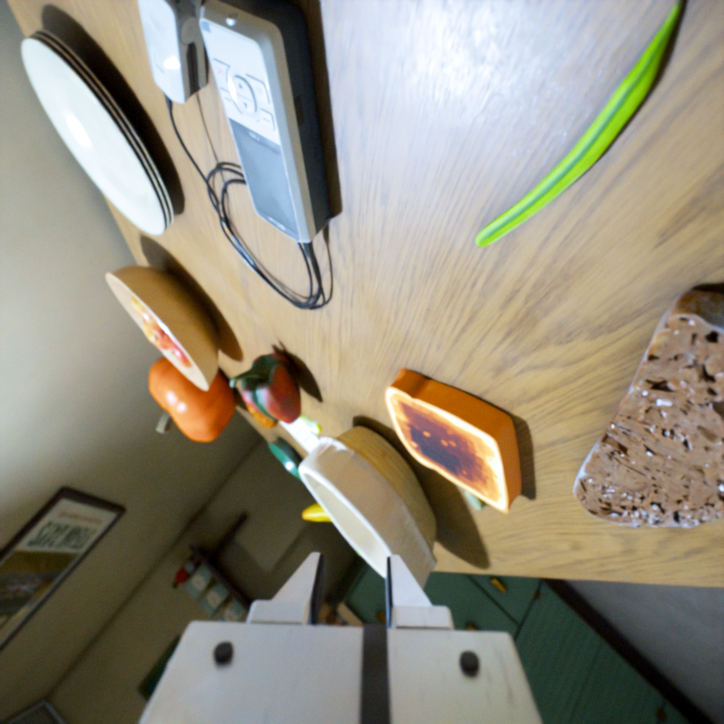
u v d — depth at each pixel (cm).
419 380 37.4
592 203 18.2
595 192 17.9
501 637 13.8
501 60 17.0
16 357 81.5
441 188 23.1
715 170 14.7
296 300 45.4
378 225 28.6
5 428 90.0
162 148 43.7
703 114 14.0
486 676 12.5
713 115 13.9
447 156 21.6
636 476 25.2
